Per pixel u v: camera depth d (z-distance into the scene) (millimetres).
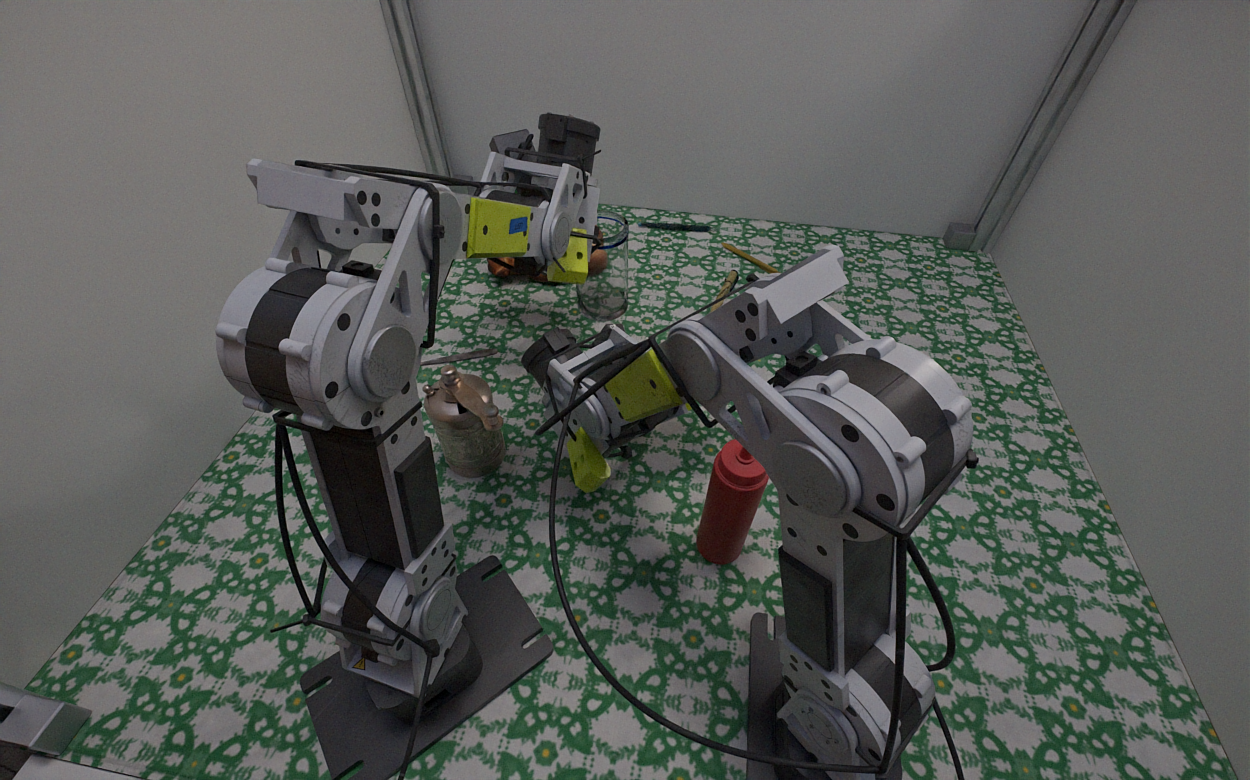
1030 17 800
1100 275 737
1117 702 525
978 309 922
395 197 287
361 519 380
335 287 279
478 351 836
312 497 664
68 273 510
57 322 507
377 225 279
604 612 576
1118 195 724
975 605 586
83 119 505
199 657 541
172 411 632
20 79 457
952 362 835
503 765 485
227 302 277
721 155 1023
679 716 512
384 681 450
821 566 304
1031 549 630
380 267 980
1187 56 644
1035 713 517
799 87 918
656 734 502
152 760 484
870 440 231
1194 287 593
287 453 335
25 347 485
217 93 634
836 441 247
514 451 713
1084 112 816
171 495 645
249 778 476
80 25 493
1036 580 605
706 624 569
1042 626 572
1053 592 596
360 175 335
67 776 478
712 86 939
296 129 758
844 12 833
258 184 272
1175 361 604
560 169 496
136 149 555
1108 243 730
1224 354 549
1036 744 501
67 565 543
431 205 302
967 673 540
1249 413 517
